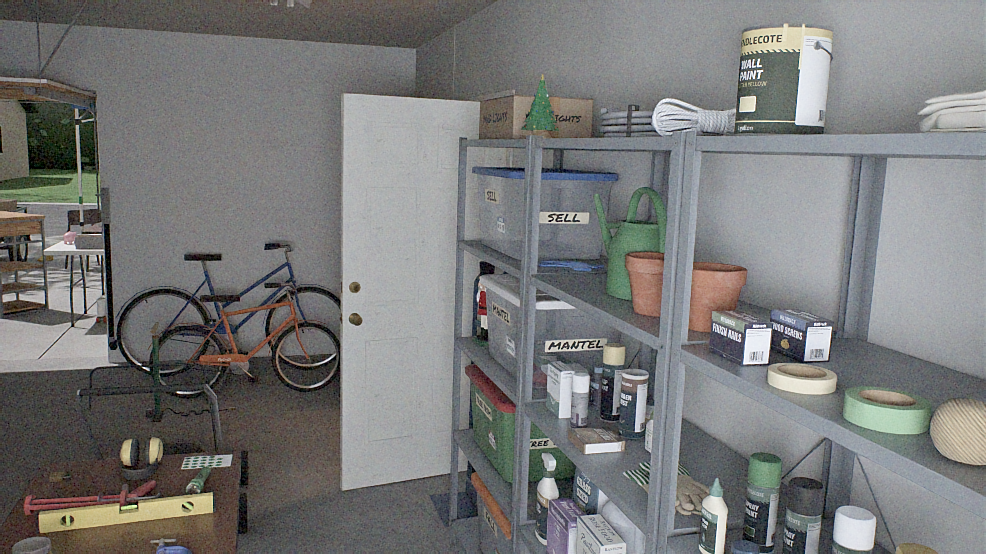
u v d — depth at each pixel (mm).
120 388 2595
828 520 1811
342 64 6484
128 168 6158
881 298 1713
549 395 2518
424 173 4038
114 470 2508
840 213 1831
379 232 3980
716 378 1483
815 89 1388
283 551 3501
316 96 6467
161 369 6209
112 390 2586
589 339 2748
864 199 1712
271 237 6544
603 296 2169
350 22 5339
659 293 1901
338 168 6608
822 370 1384
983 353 1474
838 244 1838
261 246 6533
